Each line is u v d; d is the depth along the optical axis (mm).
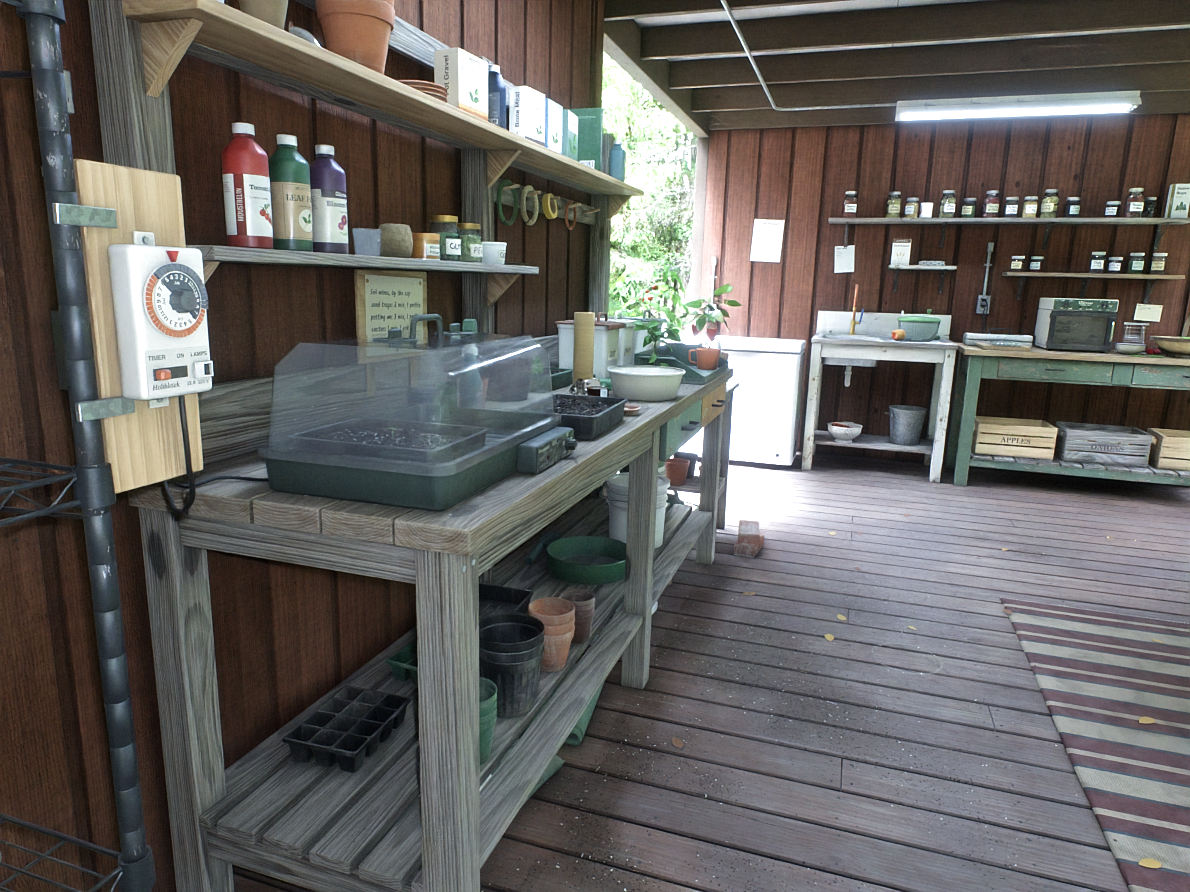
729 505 4340
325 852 1324
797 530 3927
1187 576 3427
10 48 1068
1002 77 4377
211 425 1407
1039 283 5081
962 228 5164
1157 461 4633
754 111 5398
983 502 4542
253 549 1257
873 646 2675
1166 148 4730
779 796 1876
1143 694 2387
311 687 1826
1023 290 5118
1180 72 4117
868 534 3893
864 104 4638
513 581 2533
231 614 1560
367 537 1141
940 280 5259
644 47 3805
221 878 1472
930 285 5292
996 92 4400
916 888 1599
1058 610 3004
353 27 1471
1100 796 1896
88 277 736
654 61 4064
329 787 1491
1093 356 4508
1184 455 4561
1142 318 4929
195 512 1236
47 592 1201
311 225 1411
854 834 1752
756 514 4184
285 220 1374
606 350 2750
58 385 1176
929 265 5046
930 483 4953
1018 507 4464
